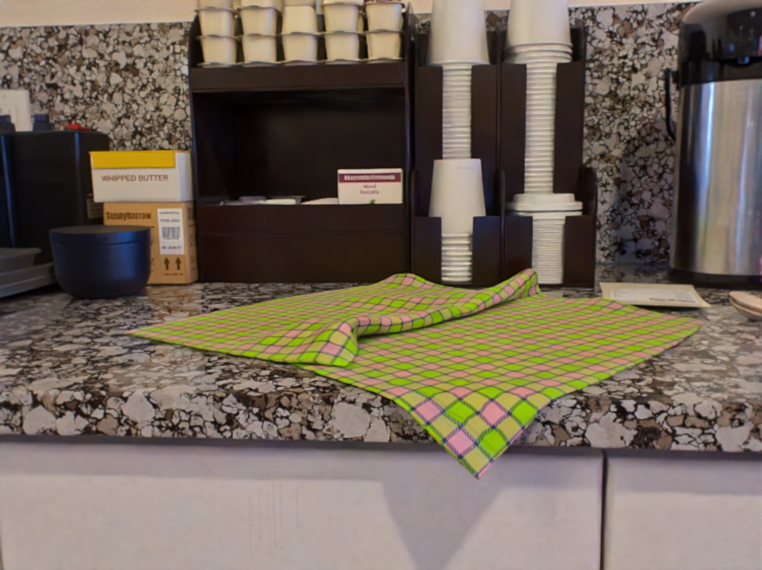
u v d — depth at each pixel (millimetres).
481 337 572
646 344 542
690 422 414
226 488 473
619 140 993
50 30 1049
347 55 848
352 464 461
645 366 489
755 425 411
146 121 1056
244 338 579
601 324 614
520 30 895
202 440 485
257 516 474
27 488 488
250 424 442
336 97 931
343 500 466
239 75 847
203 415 445
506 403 418
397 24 840
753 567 445
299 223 869
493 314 662
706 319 638
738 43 705
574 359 502
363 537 469
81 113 1064
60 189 907
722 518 442
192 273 889
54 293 833
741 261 780
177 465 474
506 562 462
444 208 840
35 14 1066
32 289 865
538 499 452
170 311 712
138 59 1043
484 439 406
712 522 443
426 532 464
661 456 447
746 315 624
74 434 456
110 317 687
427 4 1008
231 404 442
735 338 566
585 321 627
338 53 848
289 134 1028
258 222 874
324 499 467
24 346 575
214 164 937
